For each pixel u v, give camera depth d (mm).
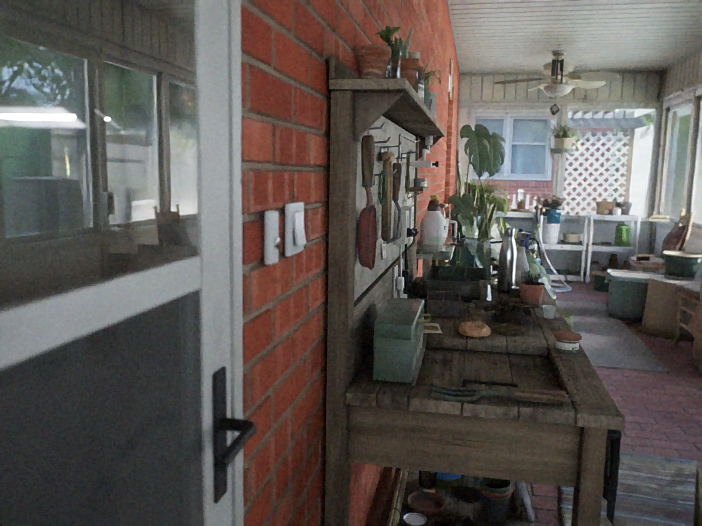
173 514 686
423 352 1654
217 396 769
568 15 5264
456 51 6819
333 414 1346
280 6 942
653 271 7751
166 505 669
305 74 1090
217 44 733
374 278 1712
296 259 1089
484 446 1315
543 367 1607
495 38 6194
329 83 1237
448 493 2179
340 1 1332
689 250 6793
